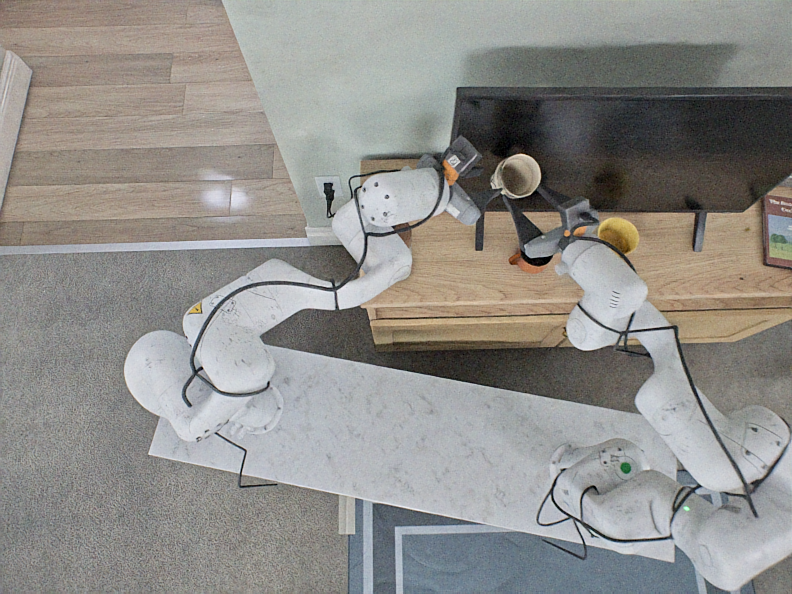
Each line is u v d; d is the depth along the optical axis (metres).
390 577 1.622
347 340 1.863
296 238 1.984
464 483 1.290
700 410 0.747
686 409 0.753
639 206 1.285
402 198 0.757
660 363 0.846
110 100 2.196
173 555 1.656
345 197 1.673
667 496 0.878
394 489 1.288
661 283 1.316
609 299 0.824
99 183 2.074
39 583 1.638
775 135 1.013
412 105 1.263
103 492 1.718
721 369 1.809
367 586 1.615
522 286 1.319
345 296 0.775
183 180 2.072
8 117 2.102
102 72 2.241
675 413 0.758
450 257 1.346
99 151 2.120
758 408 0.752
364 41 1.073
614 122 0.982
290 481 1.297
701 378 1.801
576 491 0.976
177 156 2.107
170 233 2.002
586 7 1.006
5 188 2.072
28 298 1.930
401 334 1.589
